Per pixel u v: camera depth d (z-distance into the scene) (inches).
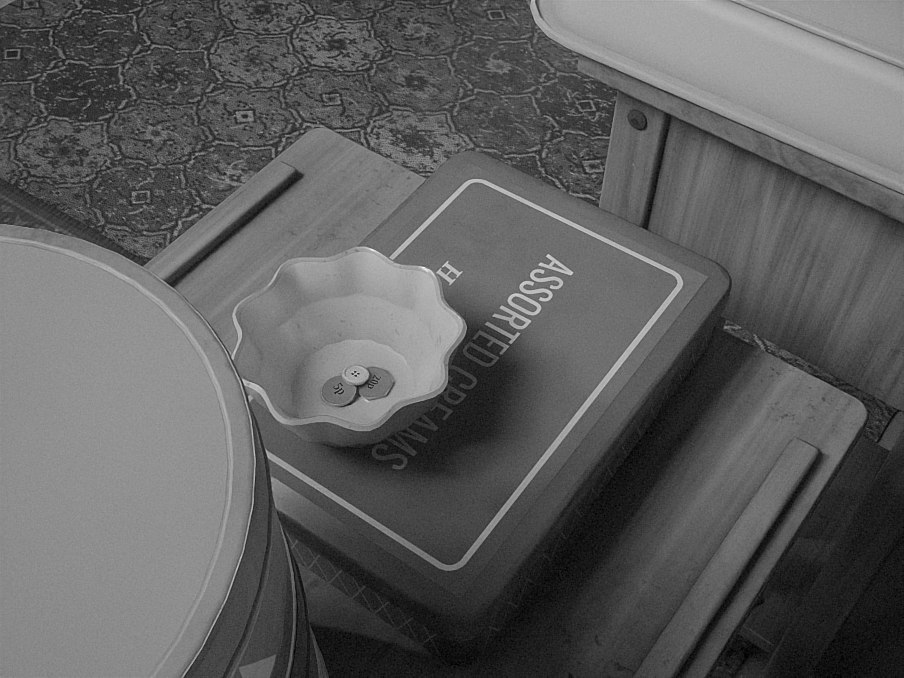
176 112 69.76
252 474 12.23
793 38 24.37
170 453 12.42
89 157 67.32
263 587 12.35
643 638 21.94
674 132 28.35
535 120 68.89
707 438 24.78
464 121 68.92
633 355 23.48
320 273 22.65
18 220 63.85
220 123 69.08
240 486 12.12
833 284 28.38
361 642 21.96
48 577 11.51
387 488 21.57
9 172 66.60
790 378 25.76
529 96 70.29
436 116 69.24
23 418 12.73
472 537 20.90
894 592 49.68
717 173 28.35
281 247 28.50
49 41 74.28
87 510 11.99
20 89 71.28
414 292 22.62
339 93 70.70
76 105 70.27
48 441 12.54
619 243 25.45
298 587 15.26
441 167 27.09
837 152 24.78
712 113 25.88
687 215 29.94
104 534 11.81
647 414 24.10
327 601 22.50
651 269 24.95
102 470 12.29
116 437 12.56
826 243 27.66
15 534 11.82
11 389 12.99
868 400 55.70
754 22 24.69
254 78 71.71
